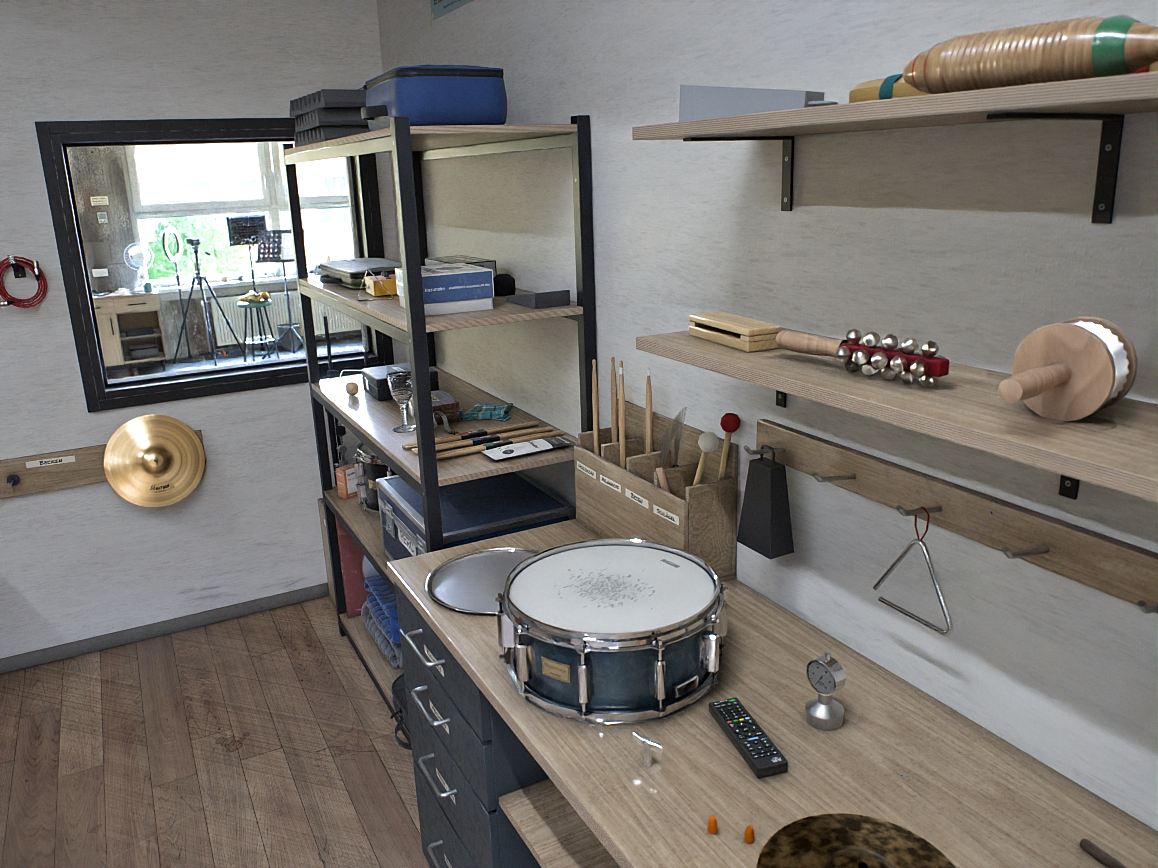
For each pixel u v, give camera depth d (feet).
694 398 6.336
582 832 5.155
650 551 5.507
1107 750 3.893
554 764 4.329
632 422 7.080
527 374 8.867
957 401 3.598
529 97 7.860
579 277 7.297
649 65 6.163
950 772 4.155
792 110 3.773
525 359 8.851
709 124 4.284
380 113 7.153
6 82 9.567
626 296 6.939
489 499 8.248
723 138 4.794
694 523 5.923
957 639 4.559
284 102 10.955
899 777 4.138
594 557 5.451
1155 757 3.698
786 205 5.138
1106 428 3.174
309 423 12.031
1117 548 3.637
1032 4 3.653
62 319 10.354
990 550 4.291
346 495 10.662
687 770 4.250
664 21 5.927
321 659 11.020
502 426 8.321
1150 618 3.629
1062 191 3.677
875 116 3.382
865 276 4.725
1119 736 3.832
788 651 5.260
